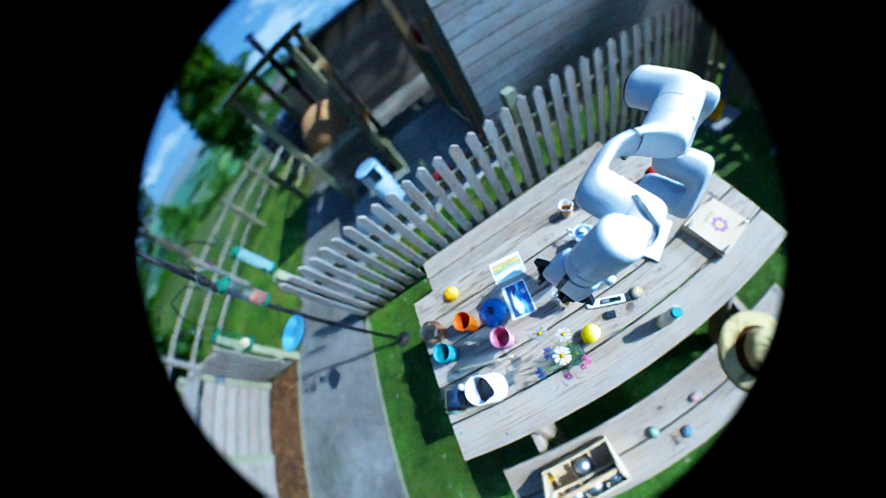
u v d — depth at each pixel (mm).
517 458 1155
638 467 639
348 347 2162
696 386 681
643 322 693
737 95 1466
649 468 618
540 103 1319
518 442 1201
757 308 669
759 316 647
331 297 1811
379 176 2538
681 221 770
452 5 1347
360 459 1533
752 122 1312
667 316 579
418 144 3443
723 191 725
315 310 2691
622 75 1363
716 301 600
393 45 4637
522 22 1569
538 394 738
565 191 1400
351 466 1527
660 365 1068
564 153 1691
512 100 1301
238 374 2126
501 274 1029
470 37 1542
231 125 8418
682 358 1026
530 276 965
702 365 704
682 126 289
